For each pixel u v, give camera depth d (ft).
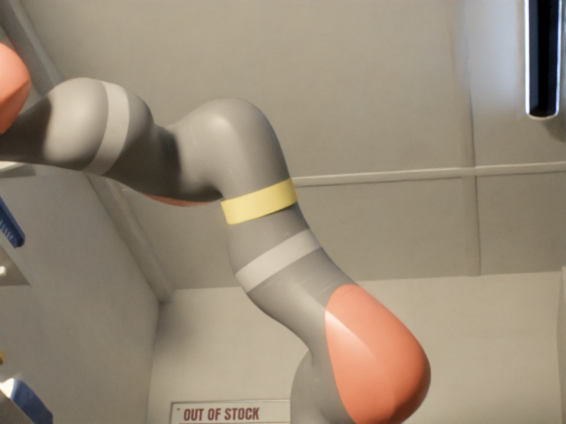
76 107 4.990
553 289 11.287
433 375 11.086
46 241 9.104
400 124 9.417
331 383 5.179
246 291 5.451
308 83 9.030
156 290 11.973
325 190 10.376
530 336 11.071
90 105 4.987
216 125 5.295
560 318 10.318
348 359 5.116
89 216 10.162
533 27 7.918
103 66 9.007
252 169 5.276
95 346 10.126
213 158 5.320
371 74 8.871
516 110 9.121
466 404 10.844
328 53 8.687
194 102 9.352
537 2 7.675
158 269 11.685
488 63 8.633
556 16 7.801
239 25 8.473
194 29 8.547
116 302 10.787
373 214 10.678
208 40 8.650
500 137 9.463
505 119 9.239
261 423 11.140
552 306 11.189
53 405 9.039
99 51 8.844
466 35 8.371
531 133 9.377
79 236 9.877
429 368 5.221
